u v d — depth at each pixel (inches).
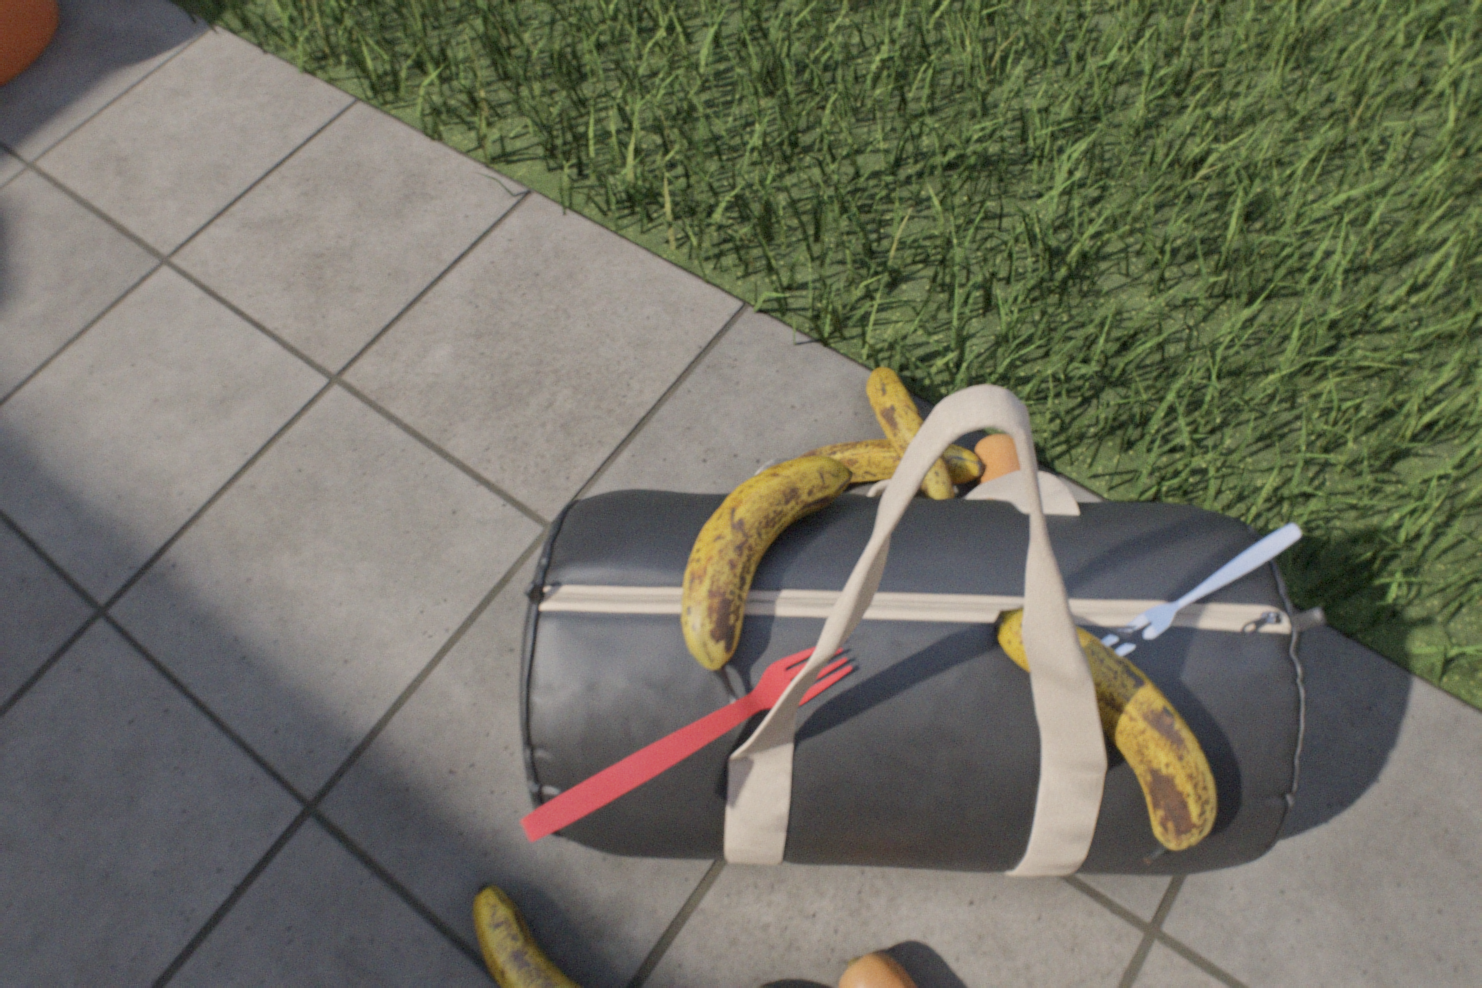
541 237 42.16
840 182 42.99
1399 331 38.16
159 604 34.75
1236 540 24.73
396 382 38.87
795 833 24.09
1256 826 23.24
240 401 38.80
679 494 27.48
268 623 34.25
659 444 37.05
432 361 39.28
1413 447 35.69
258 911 29.59
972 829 23.62
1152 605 23.13
